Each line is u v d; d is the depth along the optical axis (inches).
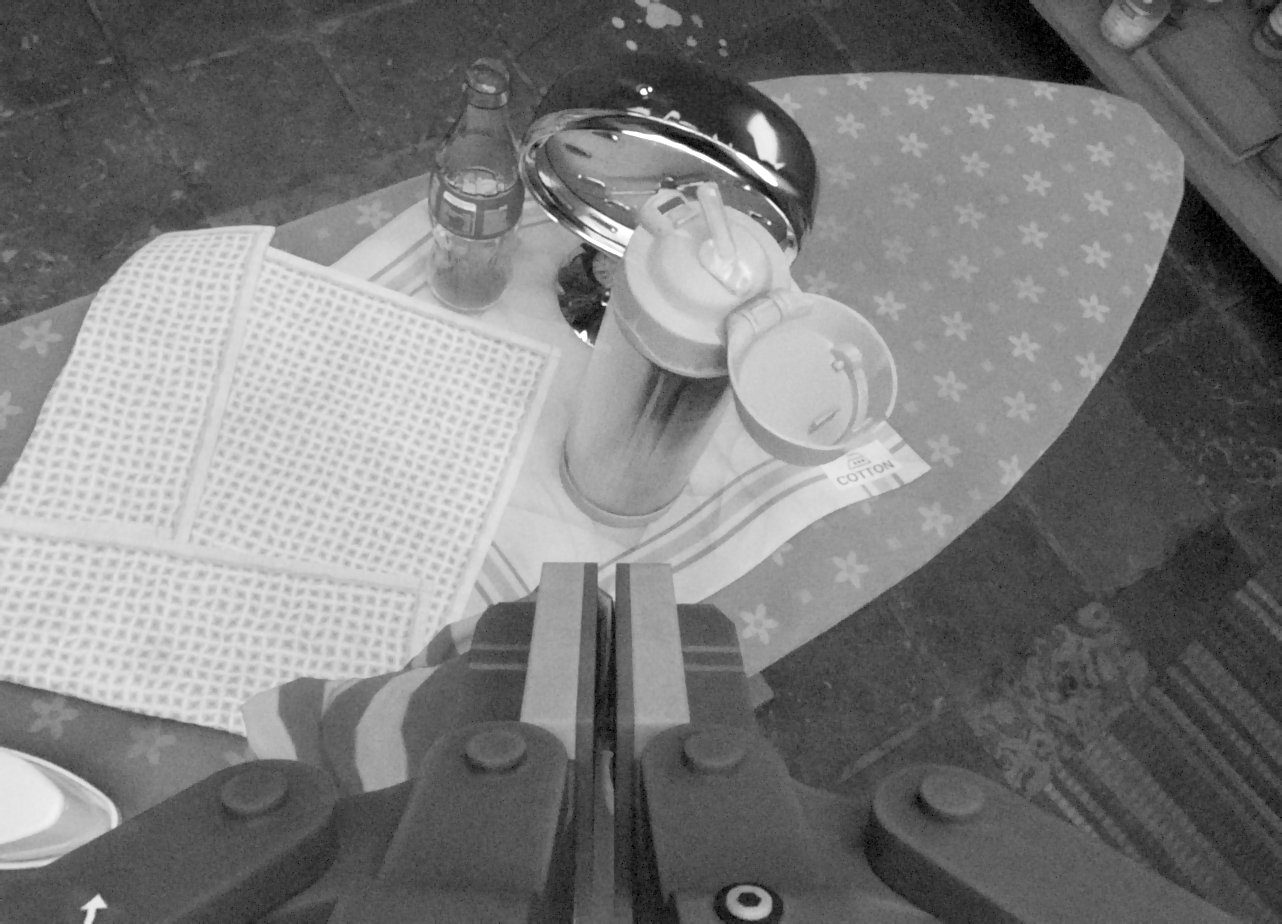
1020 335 28.66
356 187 68.27
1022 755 60.63
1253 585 67.79
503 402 25.02
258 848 3.14
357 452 23.85
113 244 63.61
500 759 3.47
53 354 23.68
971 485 26.48
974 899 3.05
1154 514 68.80
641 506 23.26
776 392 17.35
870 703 60.26
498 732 3.61
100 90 67.97
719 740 3.59
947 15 84.53
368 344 25.02
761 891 2.71
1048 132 31.97
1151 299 76.17
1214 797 61.37
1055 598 65.05
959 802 3.31
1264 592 67.66
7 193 63.75
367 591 22.57
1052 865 3.14
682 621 4.90
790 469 25.68
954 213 30.02
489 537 23.61
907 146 30.74
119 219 64.36
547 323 26.22
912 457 26.44
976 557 65.25
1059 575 65.75
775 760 3.59
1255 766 62.64
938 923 3.22
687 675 4.46
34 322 23.95
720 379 18.27
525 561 23.62
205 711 20.80
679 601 23.87
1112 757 61.31
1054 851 3.19
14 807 17.21
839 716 59.63
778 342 17.55
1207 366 74.55
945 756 59.78
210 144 67.66
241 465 23.30
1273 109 72.48
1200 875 59.33
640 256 17.50
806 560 24.86
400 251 26.30
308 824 3.24
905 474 26.21
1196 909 2.98
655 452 20.73
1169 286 76.97
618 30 77.73
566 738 3.87
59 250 62.84
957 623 63.23
